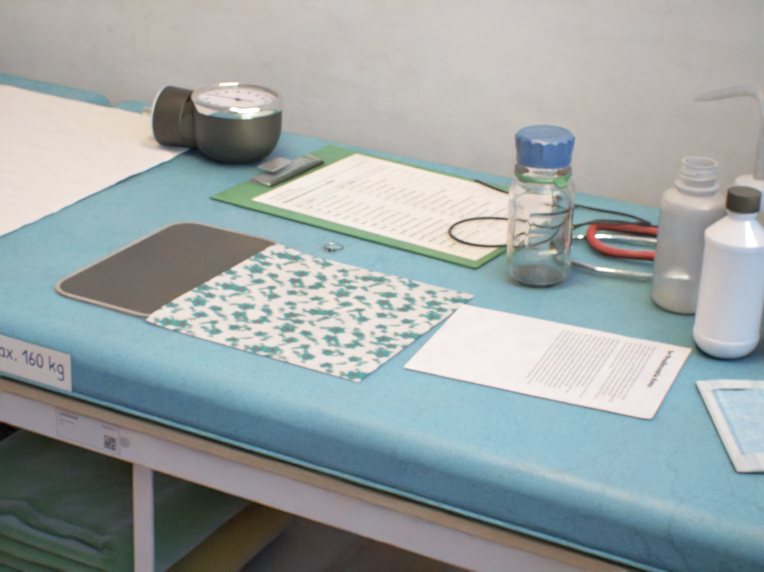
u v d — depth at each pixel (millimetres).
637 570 1269
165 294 1543
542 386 1402
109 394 1452
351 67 1992
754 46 1753
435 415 1349
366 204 1780
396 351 1452
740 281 1429
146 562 1559
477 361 1441
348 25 1975
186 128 1894
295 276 1599
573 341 1486
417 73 1952
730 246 1418
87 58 2176
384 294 1565
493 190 1835
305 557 1888
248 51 2054
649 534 1239
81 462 1799
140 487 1532
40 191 1784
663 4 1785
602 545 1262
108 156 1893
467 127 1944
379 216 1748
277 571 1860
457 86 1933
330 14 1982
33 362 1482
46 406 1521
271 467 1405
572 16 1838
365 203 1783
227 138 1855
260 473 1426
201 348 1448
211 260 1622
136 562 1566
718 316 1445
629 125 1848
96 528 1672
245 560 1829
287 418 1368
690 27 1779
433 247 1674
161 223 1716
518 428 1334
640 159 1855
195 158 1907
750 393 1399
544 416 1355
